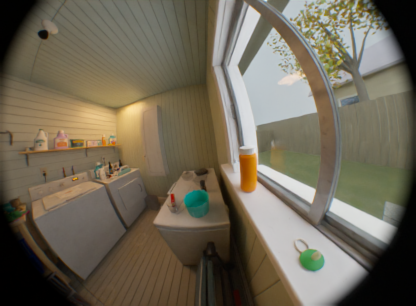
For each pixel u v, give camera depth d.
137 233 0.564
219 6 0.134
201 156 1.356
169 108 1.381
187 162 1.355
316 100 0.073
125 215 0.656
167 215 0.396
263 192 0.221
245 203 0.200
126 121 1.378
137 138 1.368
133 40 0.360
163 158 1.253
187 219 0.371
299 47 0.063
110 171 0.897
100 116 0.978
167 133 1.367
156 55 0.613
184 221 0.355
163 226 0.316
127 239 0.433
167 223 0.331
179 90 1.386
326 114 0.061
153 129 1.228
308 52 0.054
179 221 0.354
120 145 1.366
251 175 0.244
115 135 1.349
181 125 1.370
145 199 1.141
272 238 0.073
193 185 0.808
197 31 0.446
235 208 0.509
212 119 1.360
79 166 0.514
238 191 0.270
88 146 0.657
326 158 0.064
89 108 0.739
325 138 0.067
